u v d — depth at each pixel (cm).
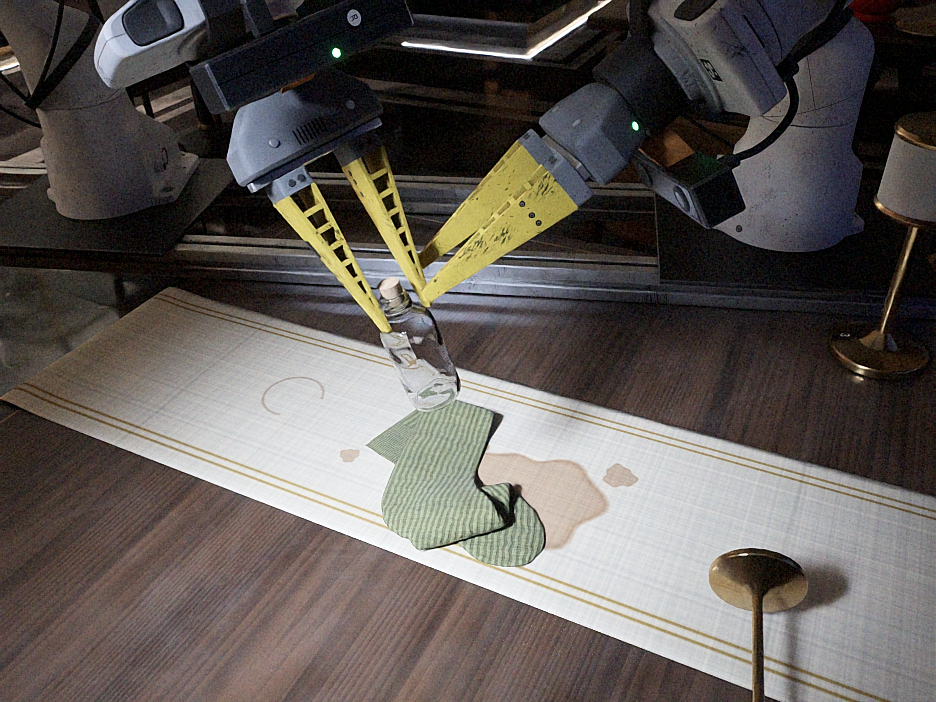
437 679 54.2
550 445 72.8
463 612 58.5
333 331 89.4
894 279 77.1
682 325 88.0
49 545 65.2
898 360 79.1
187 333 90.0
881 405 75.8
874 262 88.5
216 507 68.0
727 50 40.9
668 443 72.3
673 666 54.4
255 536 65.2
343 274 51.1
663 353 83.9
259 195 116.3
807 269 87.8
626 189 108.6
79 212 104.2
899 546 62.0
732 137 125.1
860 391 77.6
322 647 56.6
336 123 49.6
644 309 90.9
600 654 55.3
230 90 40.8
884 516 64.4
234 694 53.8
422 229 109.2
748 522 64.5
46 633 58.3
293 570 62.2
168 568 62.8
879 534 63.0
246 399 79.8
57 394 81.4
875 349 80.2
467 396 78.9
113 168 102.7
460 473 69.5
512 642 56.3
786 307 89.1
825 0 45.4
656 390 78.9
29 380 83.1
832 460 70.0
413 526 63.9
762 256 90.5
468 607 58.9
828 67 80.5
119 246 98.0
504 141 339.3
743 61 41.1
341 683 54.2
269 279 98.6
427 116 368.2
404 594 60.0
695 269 88.6
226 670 55.3
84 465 72.9
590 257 92.9
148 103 336.8
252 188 48.7
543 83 402.2
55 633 58.3
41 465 73.1
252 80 41.3
